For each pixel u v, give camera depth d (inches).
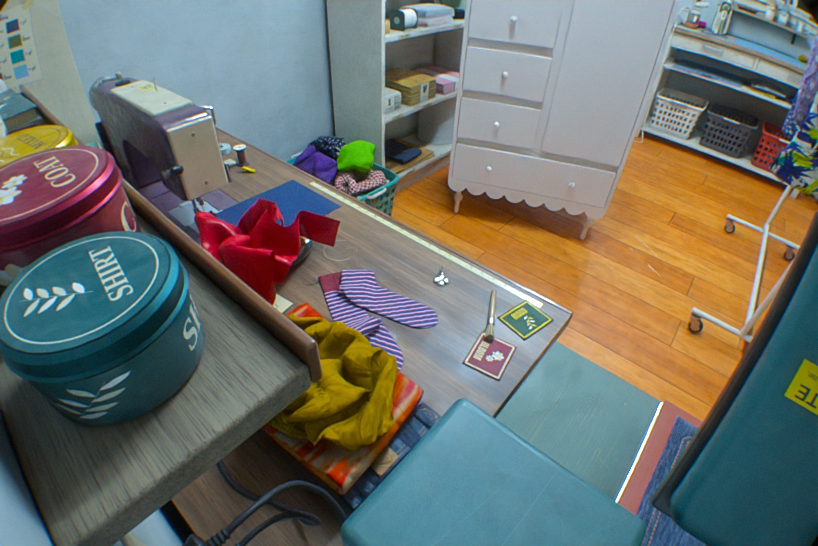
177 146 27.06
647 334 66.26
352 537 7.78
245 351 8.56
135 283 6.93
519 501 8.33
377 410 18.15
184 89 63.78
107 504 6.09
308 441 18.24
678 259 81.60
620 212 93.98
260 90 74.37
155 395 7.26
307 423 17.39
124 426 7.15
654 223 91.20
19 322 6.14
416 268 30.74
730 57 100.27
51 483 6.22
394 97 83.23
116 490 6.28
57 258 7.37
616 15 57.33
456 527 7.93
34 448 6.64
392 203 84.12
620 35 58.85
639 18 56.47
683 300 72.55
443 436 9.39
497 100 72.25
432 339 25.72
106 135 37.02
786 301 8.56
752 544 7.43
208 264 9.90
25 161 9.81
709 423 9.11
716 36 100.81
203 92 66.45
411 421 20.37
